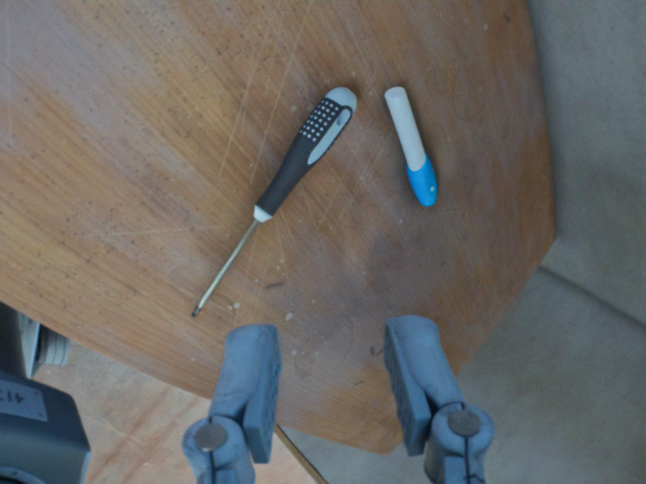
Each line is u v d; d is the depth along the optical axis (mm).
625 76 425
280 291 399
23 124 205
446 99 428
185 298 335
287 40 290
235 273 356
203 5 242
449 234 547
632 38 377
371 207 427
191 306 342
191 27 244
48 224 240
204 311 353
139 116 251
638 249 662
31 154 215
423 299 579
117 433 1383
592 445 764
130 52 228
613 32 391
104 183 255
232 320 377
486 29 420
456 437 73
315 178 365
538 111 570
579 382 853
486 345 1019
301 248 392
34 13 181
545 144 630
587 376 850
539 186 679
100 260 275
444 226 531
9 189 214
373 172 407
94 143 239
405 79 379
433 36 376
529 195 666
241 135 304
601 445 753
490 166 542
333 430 592
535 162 631
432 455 78
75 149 233
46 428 287
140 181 270
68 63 207
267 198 325
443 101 426
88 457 314
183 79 258
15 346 445
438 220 516
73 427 319
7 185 212
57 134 221
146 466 1548
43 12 184
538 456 814
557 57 491
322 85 327
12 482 270
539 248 809
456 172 496
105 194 258
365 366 561
